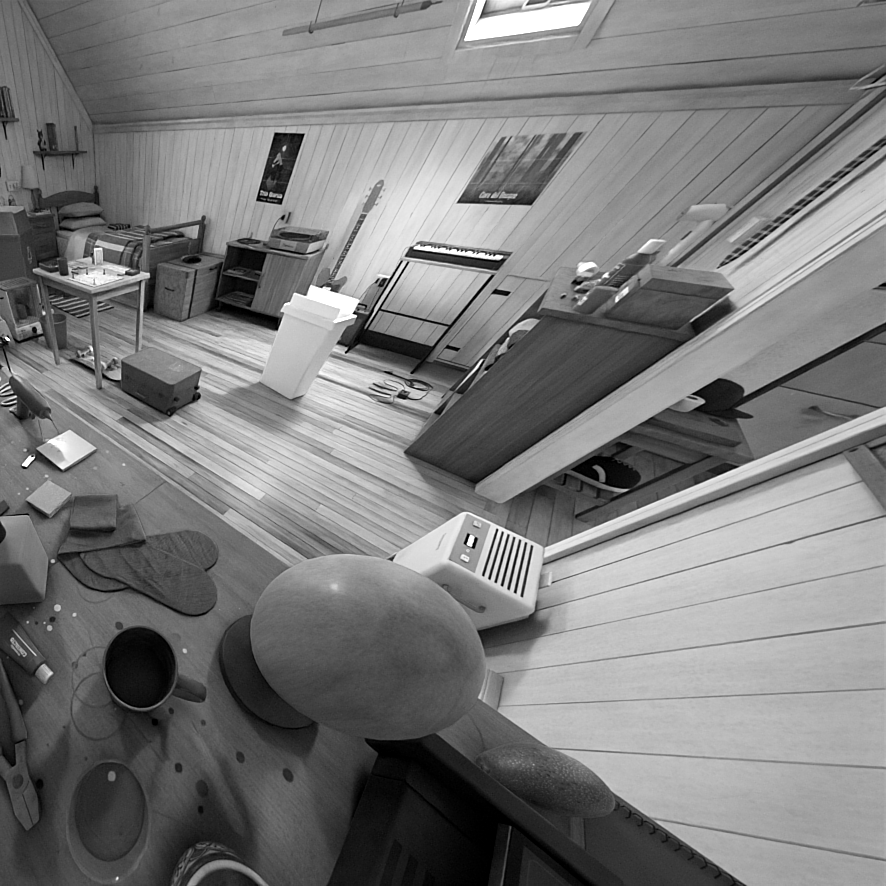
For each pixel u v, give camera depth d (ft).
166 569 1.502
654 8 4.373
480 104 6.006
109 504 1.761
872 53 3.905
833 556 1.492
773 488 1.880
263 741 1.079
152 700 1.149
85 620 1.357
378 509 5.109
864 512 1.508
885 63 3.715
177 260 10.355
